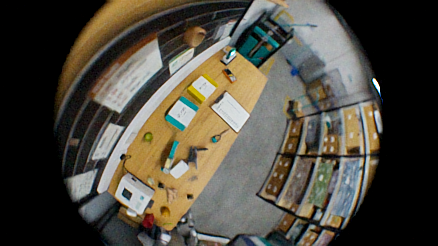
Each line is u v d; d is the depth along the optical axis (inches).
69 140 3.77
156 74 16.62
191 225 25.74
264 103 86.99
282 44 37.52
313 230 37.68
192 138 28.89
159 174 24.18
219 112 32.52
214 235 53.95
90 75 4.54
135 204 15.94
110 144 13.78
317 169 41.85
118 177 19.36
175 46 14.96
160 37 10.30
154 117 26.21
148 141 23.09
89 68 3.99
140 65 11.19
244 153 72.91
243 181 69.34
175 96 29.03
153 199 21.93
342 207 14.21
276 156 83.15
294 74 113.06
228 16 18.54
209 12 12.79
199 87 28.72
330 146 41.61
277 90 97.38
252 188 70.84
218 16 15.92
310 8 38.45
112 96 9.52
